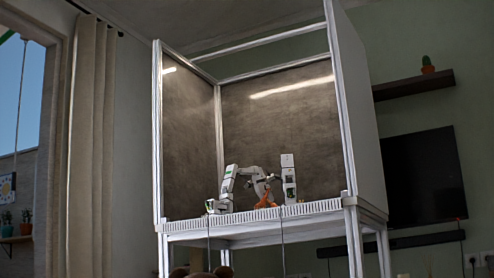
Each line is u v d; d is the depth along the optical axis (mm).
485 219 2791
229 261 2687
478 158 2890
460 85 3037
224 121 2970
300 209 1935
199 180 2674
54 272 2630
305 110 2762
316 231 2515
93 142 2909
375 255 3025
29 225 4206
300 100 2789
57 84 2940
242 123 2914
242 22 3706
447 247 2850
